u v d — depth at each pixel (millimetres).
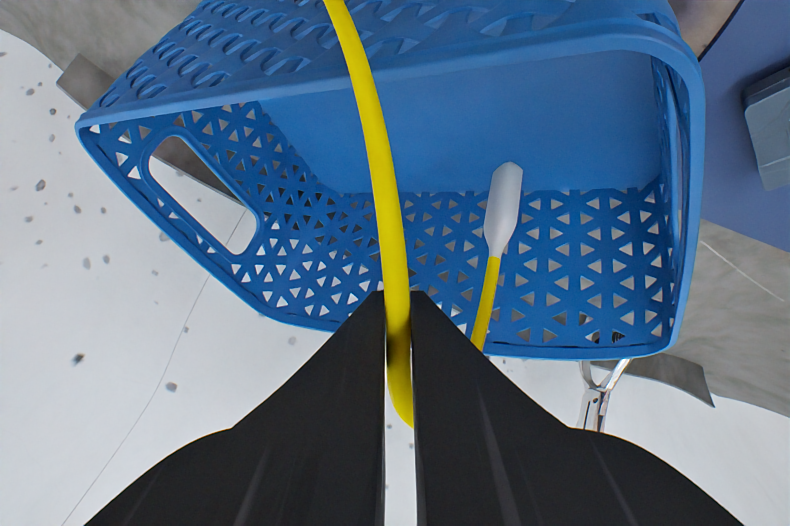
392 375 78
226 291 392
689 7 207
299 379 57
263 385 358
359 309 78
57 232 333
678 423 523
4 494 274
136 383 303
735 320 398
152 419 297
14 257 312
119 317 326
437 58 115
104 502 280
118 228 372
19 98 374
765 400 506
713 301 380
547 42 102
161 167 425
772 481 551
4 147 347
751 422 588
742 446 556
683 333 438
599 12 105
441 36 124
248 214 441
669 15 109
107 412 291
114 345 310
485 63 110
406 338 78
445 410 51
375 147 84
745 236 305
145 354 319
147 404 300
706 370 505
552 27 105
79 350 299
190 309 368
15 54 393
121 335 317
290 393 53
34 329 298
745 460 546
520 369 479
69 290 315
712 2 201
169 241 392
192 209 418
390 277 77
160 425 297
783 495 548
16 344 293
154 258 376
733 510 500
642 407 510
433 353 65
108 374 299
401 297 77
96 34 339
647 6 108
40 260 317
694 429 531
